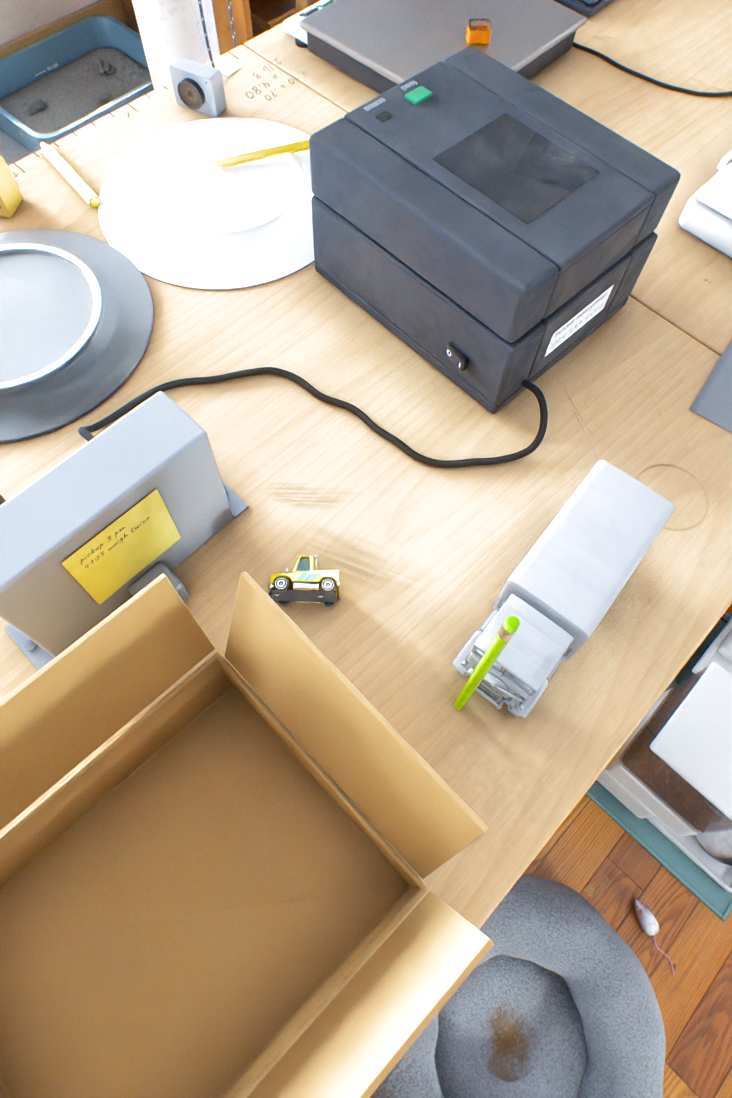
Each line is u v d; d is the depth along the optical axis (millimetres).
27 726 359
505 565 566
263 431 616
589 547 481
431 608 548
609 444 622
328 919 447
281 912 448
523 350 560
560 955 1092
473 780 492
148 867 456
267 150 732
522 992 1156
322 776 420
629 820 1319
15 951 433
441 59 800
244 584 381
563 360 662
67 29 2166
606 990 1071
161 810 472
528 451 606
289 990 429
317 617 542
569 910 1113
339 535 573
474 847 473
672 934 1241
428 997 298
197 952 436
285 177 733
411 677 523
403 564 564
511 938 1103
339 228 616
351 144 561
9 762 366
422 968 322
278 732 462
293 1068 335
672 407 642
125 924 442
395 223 553
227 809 474
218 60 855
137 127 795
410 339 646
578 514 492
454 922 337
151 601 372
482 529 580
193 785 480
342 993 363
